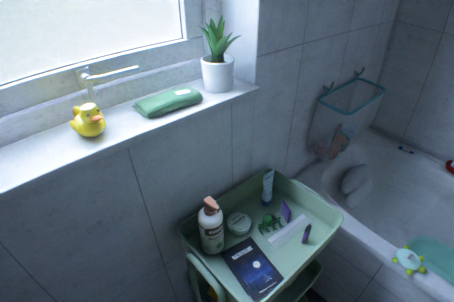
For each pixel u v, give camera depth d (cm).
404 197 142.3
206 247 76.1
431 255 128.4
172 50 69.7
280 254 78.5
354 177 127.6
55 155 48.8
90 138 53.4
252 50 70.8
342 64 106.0
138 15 61.5
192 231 82.9
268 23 67.9
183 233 79.9
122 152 56.3
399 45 127.4
